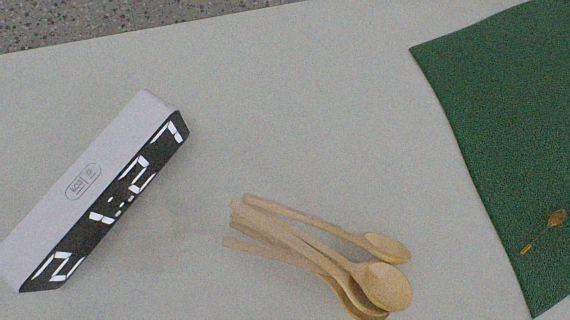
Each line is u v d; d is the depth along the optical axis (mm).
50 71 420
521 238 402
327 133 420
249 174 406
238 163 408
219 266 384
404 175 413
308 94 428
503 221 405
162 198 396
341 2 455
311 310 379
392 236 399
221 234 391
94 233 358
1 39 1110
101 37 431
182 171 403
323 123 422
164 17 1150
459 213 407
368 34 448
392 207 405
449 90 435
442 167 417
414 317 382
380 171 413
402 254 381
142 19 1145
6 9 1131
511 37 454
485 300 389
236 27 442
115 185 335
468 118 429
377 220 402
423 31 452
